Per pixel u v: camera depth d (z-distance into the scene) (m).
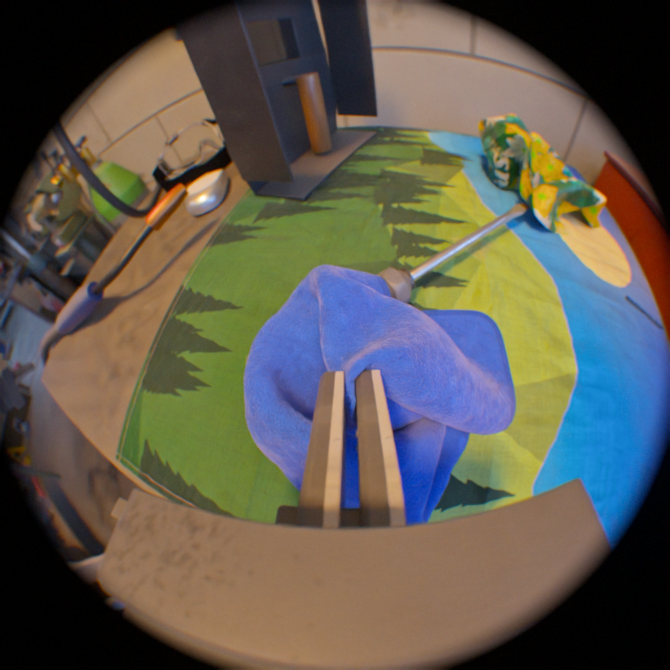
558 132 0.240
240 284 0.203
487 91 0.243
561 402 0.120
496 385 0.124
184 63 0.243
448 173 0.241
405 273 0.150
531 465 0.108
